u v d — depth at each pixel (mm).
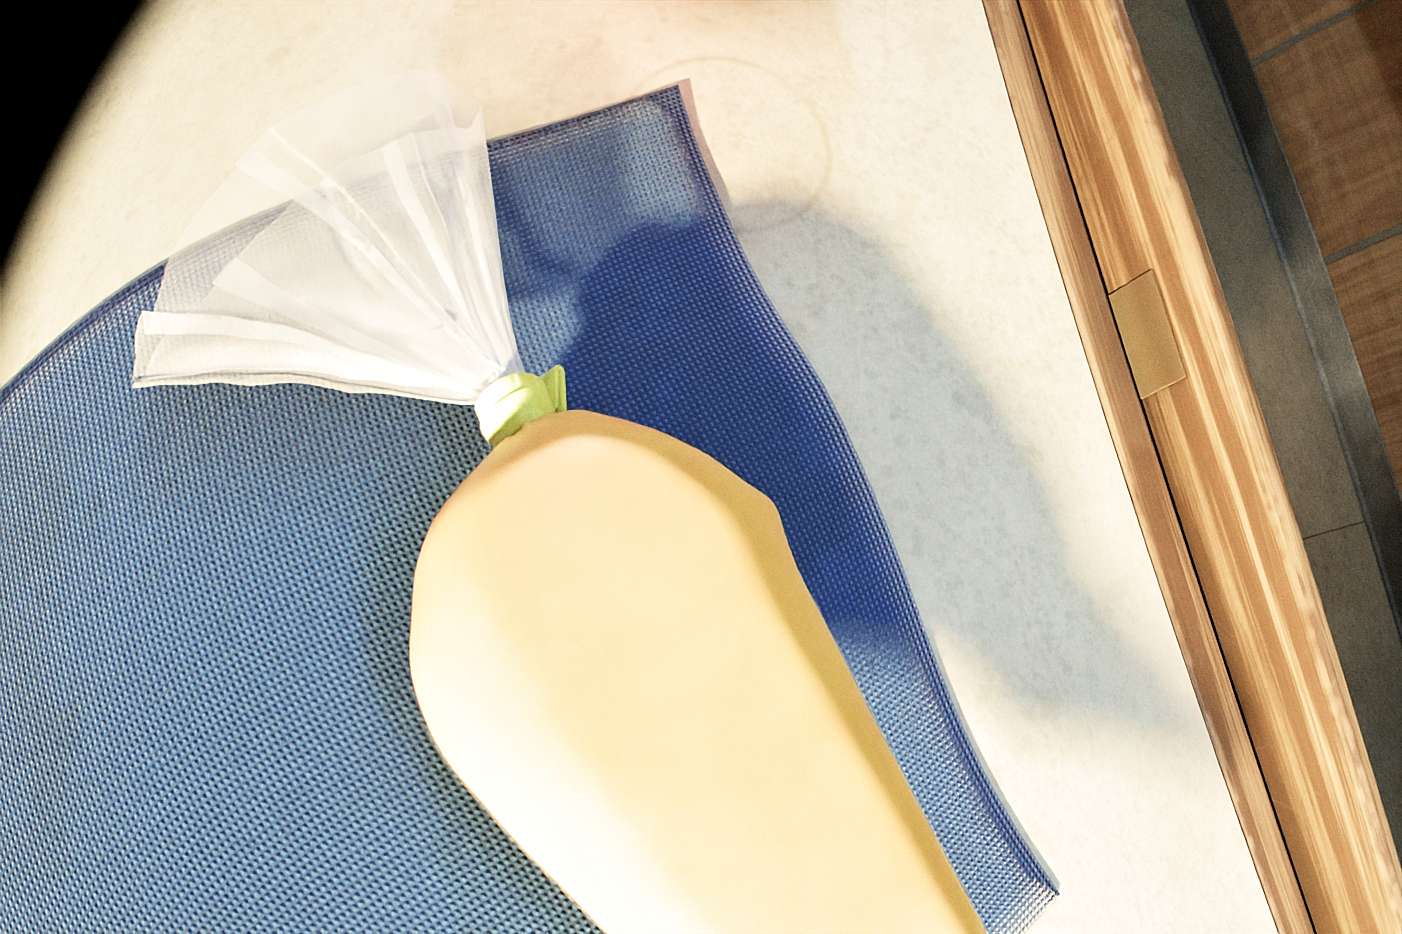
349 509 79
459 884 98
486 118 84
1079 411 240
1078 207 244
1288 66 1589
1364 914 304
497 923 104
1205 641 280
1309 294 1827
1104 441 248
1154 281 246
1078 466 238
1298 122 1647
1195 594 278
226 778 58
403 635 90
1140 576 256
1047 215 232
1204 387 255
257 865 63
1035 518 223
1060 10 217
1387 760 1940
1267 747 297
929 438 195
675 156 127
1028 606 219
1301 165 1694
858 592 175
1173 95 1519
